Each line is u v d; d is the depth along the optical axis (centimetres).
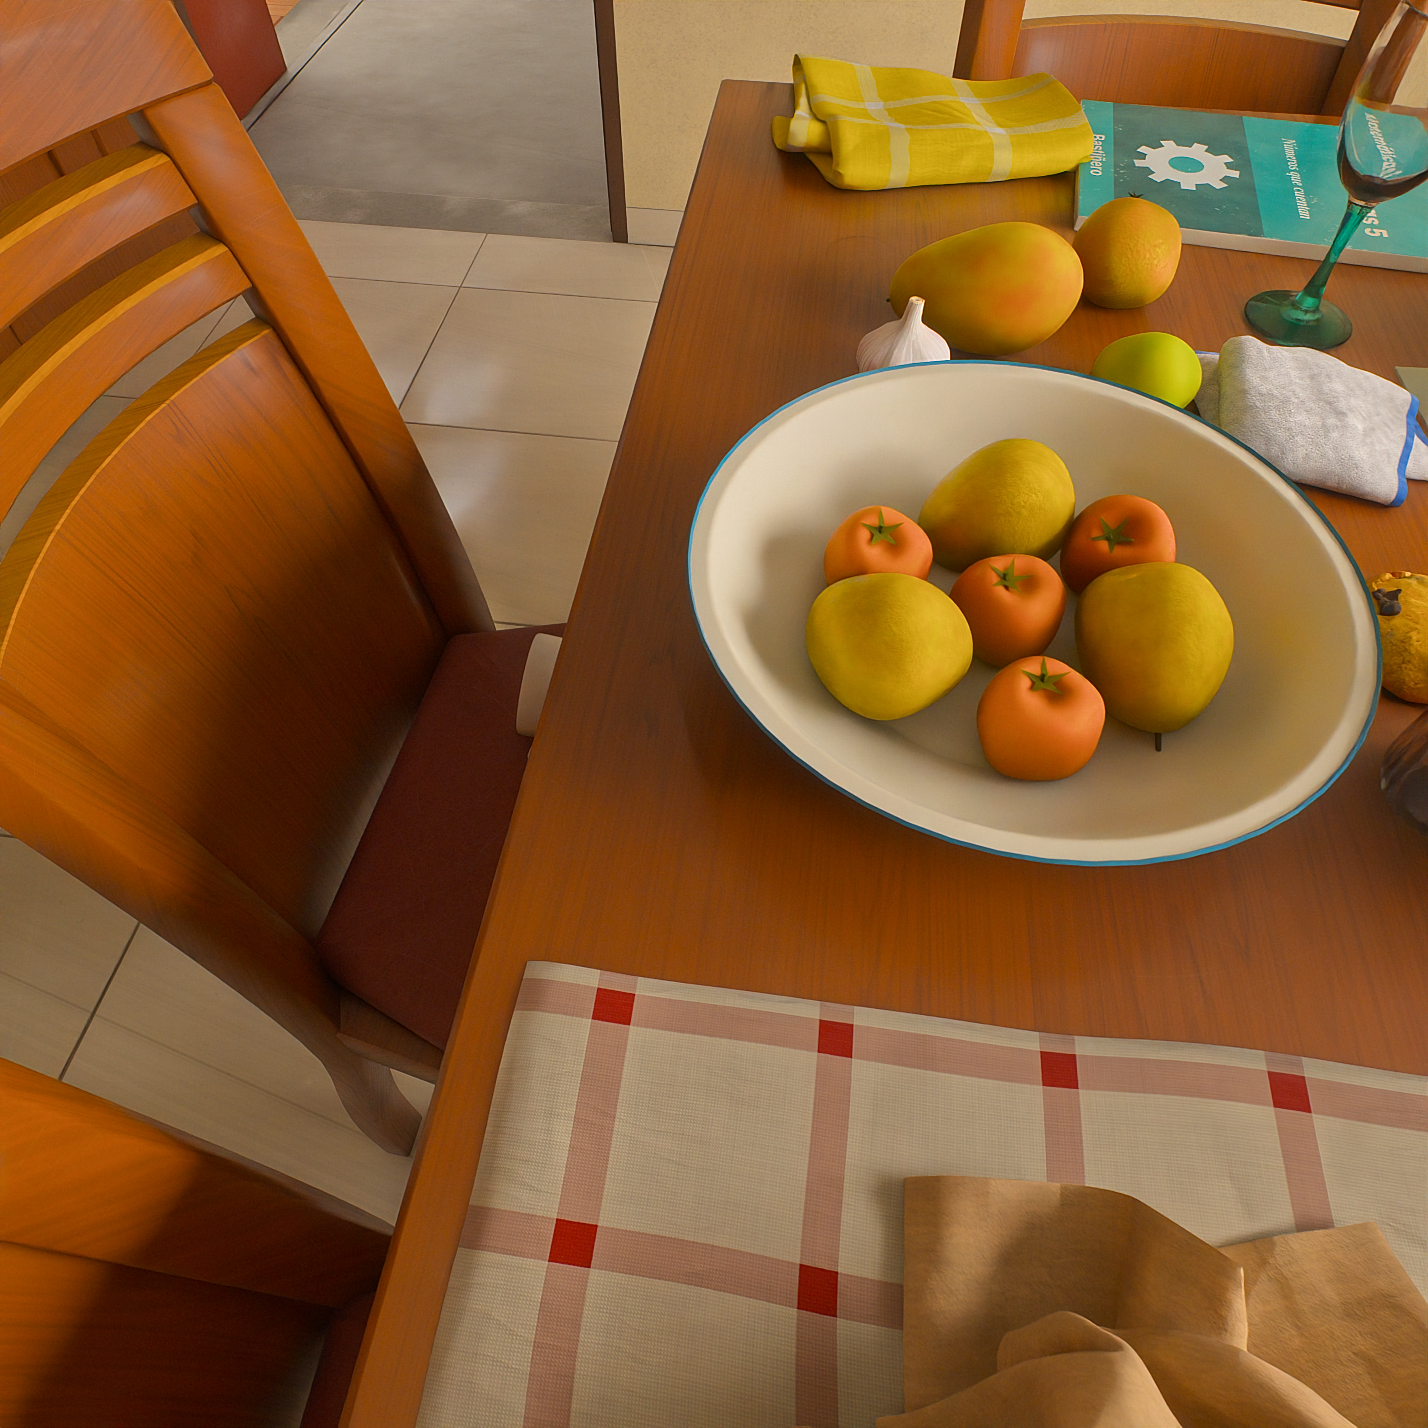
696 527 46.7
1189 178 78.0
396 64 270.2
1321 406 57.3
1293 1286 33.3
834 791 45.8
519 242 215.7
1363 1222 35.0
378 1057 72.4
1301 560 46.8
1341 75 90.4
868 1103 37.3
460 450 174.4
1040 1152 36.3
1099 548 47.8
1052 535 49.2
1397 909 42.4
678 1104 37.3
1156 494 52.6
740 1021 39.1
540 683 72.1
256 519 65.9
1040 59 94.5
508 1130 36.4
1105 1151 36.3
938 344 60.3
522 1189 35.2
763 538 50.6
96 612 54.2
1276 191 76.8
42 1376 39.5
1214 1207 35.3
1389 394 59.0
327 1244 52.6
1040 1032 38.9
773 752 47.0
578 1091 37.3
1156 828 38.6
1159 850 36.6
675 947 41.2
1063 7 170.5
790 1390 32.1
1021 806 43.1
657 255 212.8
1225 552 50.1
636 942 41.4
